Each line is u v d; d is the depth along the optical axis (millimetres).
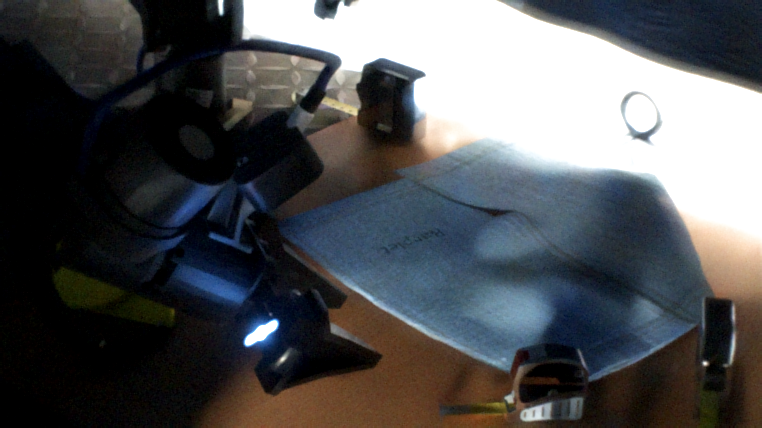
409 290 1375
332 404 1247
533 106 1673
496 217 1466
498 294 1366
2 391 1251
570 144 1593
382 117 1594
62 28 1795
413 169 1541
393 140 1600
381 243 1434
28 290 1238
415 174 1532
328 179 1533
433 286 1381
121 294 1283
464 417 1238
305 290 1174
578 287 1383
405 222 1465
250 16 1836
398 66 1581
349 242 1435
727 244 1457
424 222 1466
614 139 1619
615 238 1449
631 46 1578
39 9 1835
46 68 1059
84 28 1797
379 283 1380
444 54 1769
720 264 1429
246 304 1084
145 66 1723
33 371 1270
